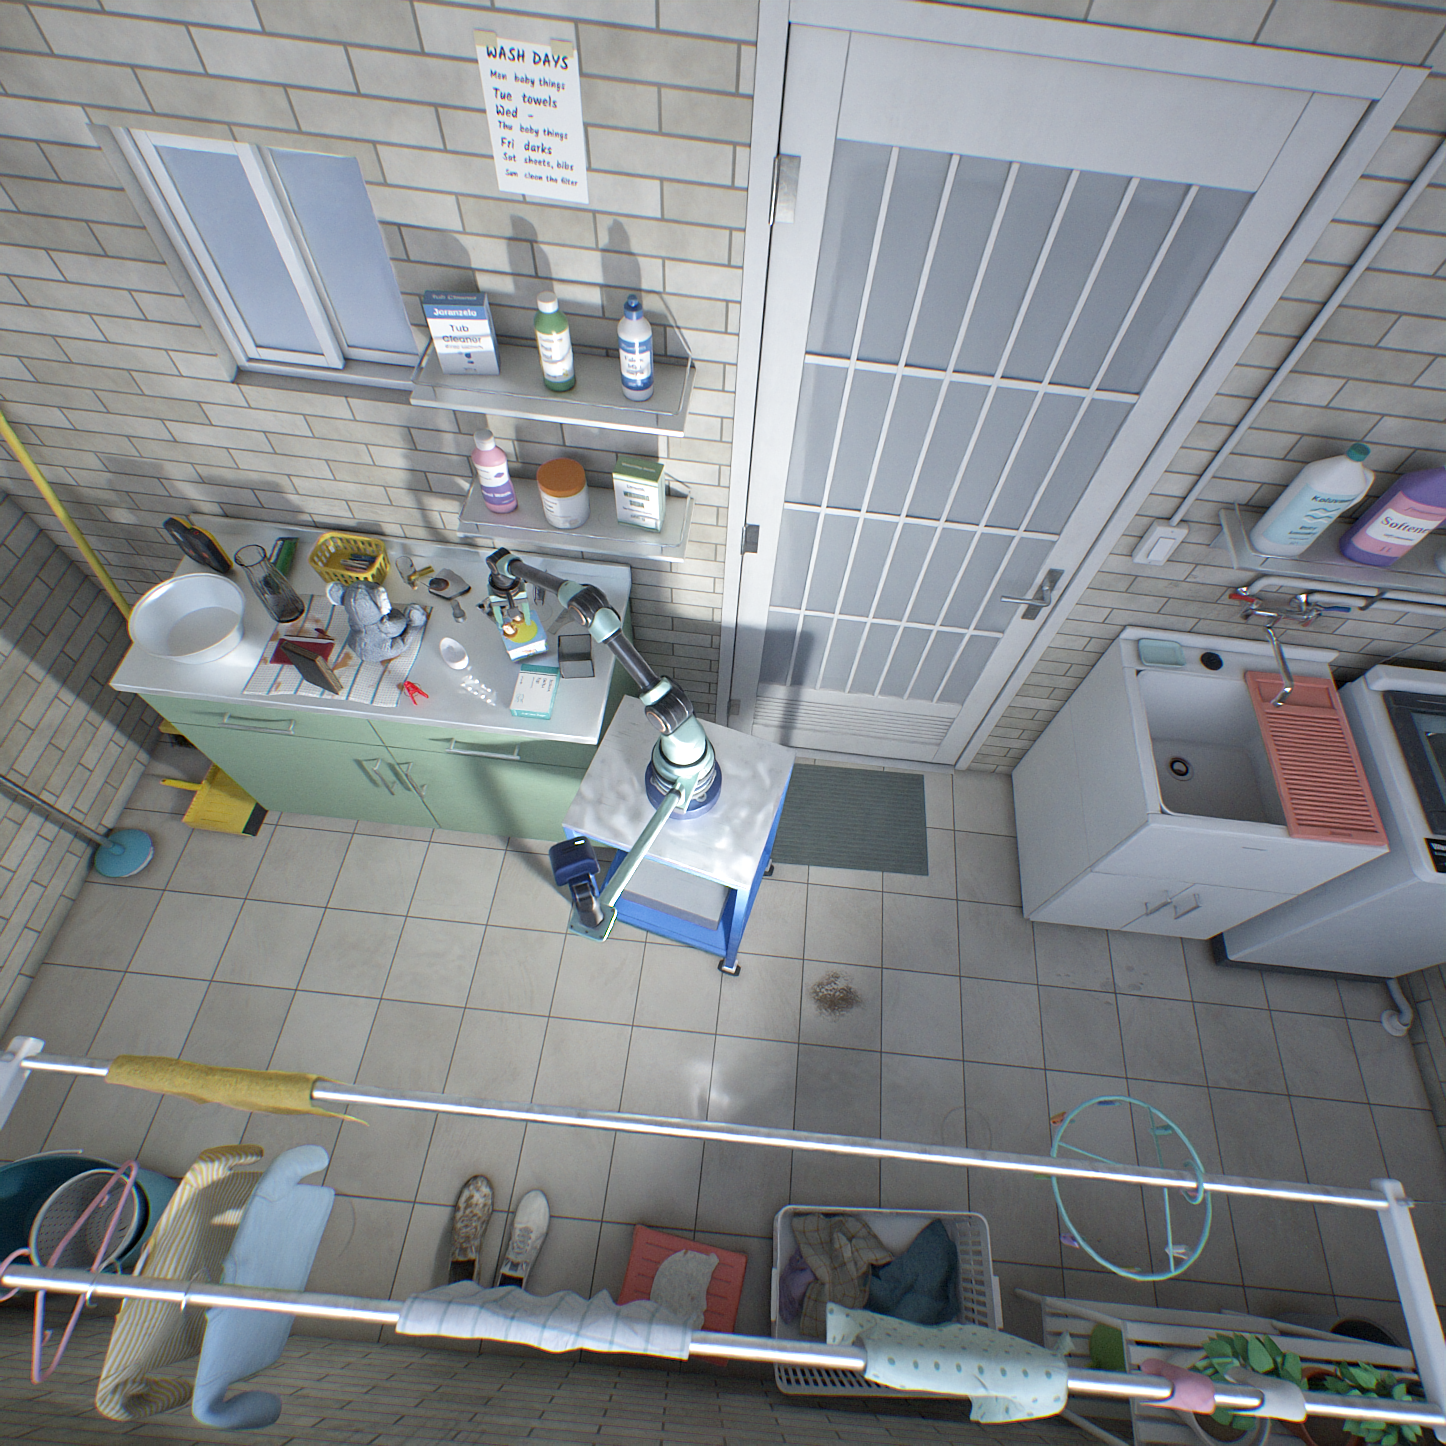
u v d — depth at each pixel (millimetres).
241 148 1372
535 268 1448
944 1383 1043
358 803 2440
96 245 1484
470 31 1155
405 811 2463
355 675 1940
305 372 1741
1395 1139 2404
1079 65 1133
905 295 1450
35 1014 2299
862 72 1162
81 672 2391
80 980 2353
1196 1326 1953
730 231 1363
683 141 1252
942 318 1481
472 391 1468
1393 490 1611
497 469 1719
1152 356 1509
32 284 1565
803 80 1177
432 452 1845
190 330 1623
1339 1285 2206
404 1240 2100
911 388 1613
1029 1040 2468
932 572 2069
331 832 2631
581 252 1416
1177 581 1993
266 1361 1249
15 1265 1048
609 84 1196
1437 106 1131
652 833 1489
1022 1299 2136
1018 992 2538
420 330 1577
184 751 2734
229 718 2028
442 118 1254
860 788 2849
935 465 1773
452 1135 2226
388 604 1858
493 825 2499
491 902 2556
